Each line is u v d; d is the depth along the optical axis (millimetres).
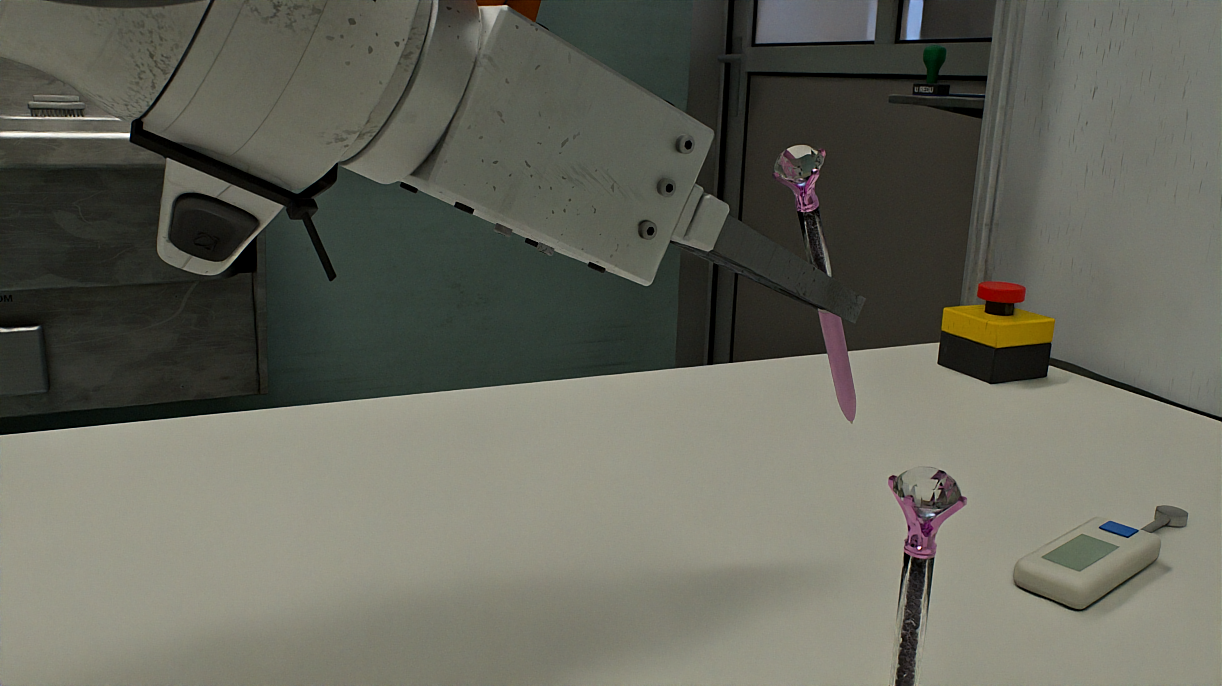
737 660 455
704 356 2916
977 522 608
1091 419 806
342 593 501
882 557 559
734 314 2798
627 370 2813
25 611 475
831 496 639
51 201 1665
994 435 761
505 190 303
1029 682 445
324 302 2424
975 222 1008
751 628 482
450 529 575
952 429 772
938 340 2092
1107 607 512
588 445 713
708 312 2876
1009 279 1019
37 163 1607
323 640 460
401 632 468
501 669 442
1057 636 484
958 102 1275
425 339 2550
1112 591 529
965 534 591
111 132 1647
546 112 303
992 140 979
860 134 2265
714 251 369
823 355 970
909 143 2125
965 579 537
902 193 2156
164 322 1872
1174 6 834
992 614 502
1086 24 920
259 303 1877
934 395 855
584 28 2528
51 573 511
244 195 294
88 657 441
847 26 2286
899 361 957
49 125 1990
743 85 2651
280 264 2361
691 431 748
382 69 262
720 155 2754
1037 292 994
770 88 2566
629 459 689
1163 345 867
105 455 666
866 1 2222
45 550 535
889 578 535
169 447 683
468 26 290
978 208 1005
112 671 431
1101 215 921
